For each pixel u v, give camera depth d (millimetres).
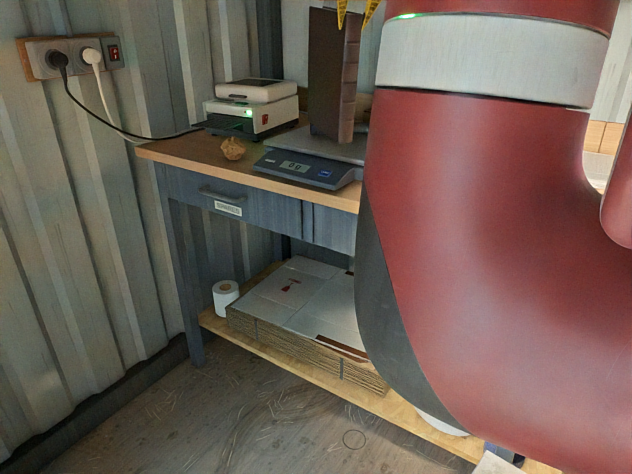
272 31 1661
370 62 1541
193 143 1312
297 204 1070
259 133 1296
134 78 1311
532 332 178
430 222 198
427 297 199
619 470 171
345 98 842
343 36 791
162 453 1376
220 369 1698
